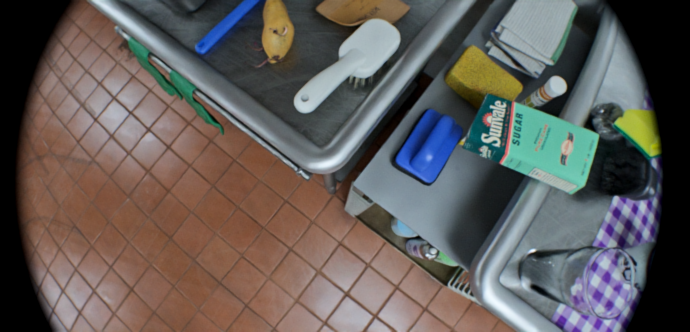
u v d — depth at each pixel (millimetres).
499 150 391
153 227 1297
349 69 403
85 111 1406
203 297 1242
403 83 433
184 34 486
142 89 1425
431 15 492
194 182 1335
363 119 419
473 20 889
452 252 501
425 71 1286
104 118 1398
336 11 486
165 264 1268
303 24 487
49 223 1298
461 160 531
